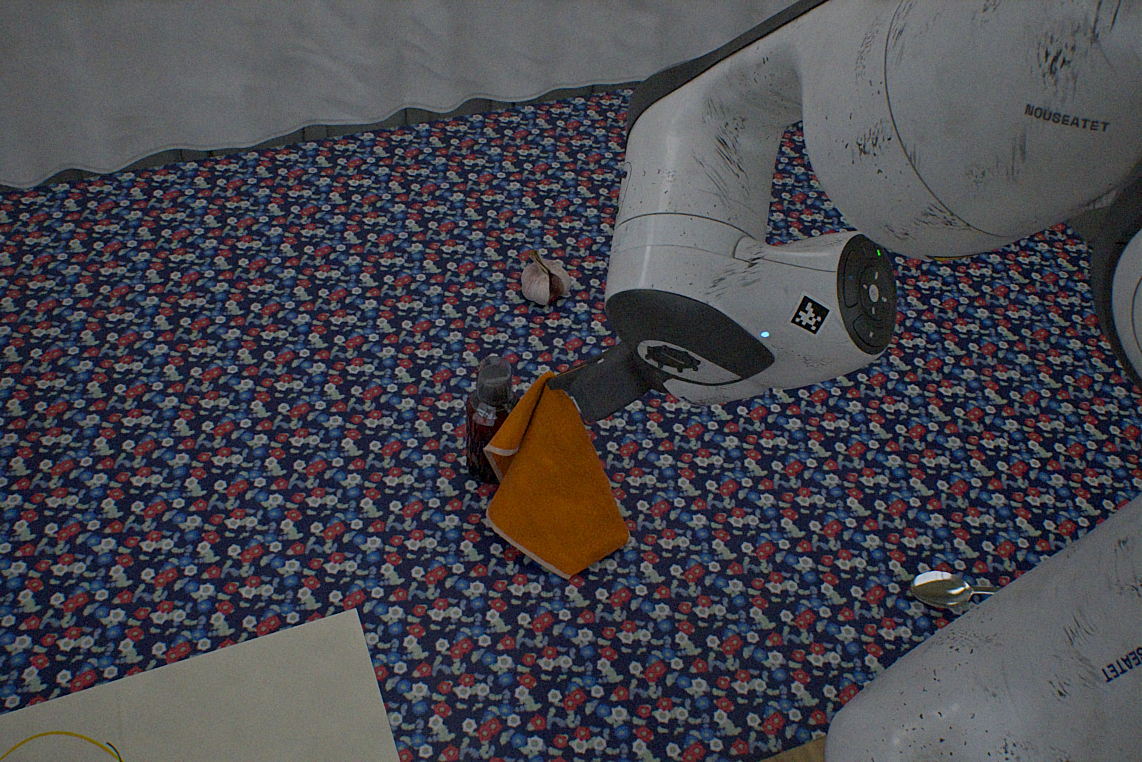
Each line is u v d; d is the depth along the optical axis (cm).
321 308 129.4
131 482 110.6
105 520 107.3
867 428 122.5
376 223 140.6
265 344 124.8
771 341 68.3
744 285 66.0
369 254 136.4
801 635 104.0
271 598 102.7
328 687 97.1
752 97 64.1
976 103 41.3
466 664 99.5
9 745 91.6
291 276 132.7
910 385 127.5
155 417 116.4
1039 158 40.9
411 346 126.2
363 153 150.4
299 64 147.3
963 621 55.6
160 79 141.2
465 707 96.7
